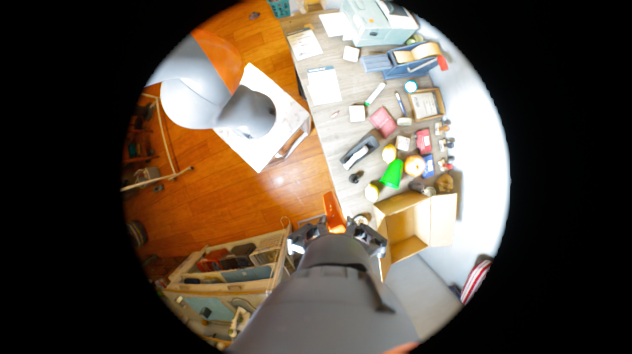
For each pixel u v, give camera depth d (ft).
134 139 3.345
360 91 1.568
